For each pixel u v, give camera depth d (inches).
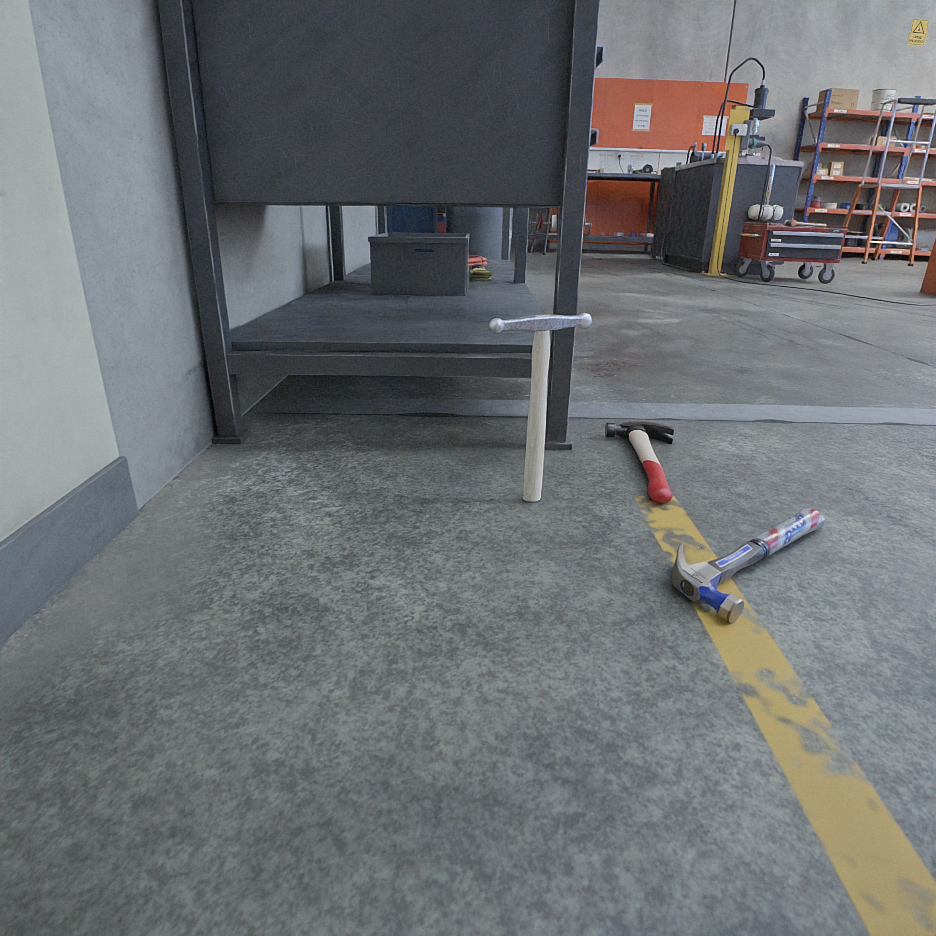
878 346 89.54
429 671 24.47
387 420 53.56
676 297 137.41
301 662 24.82
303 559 32.17
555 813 18.62
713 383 67.11
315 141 40.89
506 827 18.17
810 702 22.94
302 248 72.23
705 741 21.26
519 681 24.01
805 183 319.53
